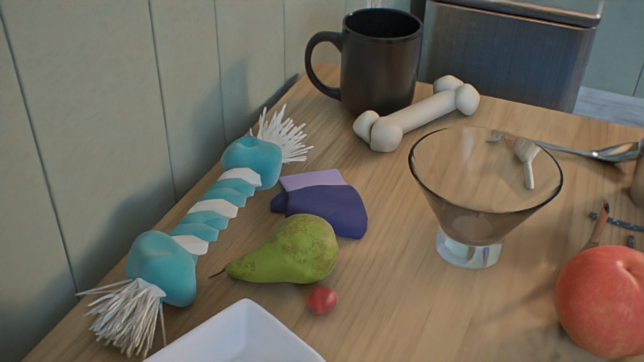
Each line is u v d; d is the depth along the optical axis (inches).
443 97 30.30
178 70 25.27
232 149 24.42
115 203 23.84
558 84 47.27
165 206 26.99
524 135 29.93
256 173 24.57
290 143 26.56
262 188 25.53
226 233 24.18
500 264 23.17
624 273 18.61
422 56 50.76
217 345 18.36
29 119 19.13
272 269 21.09
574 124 30.78
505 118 31.08
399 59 28.45
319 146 28.87
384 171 27.48
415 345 20.24
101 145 22.26
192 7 25.02
